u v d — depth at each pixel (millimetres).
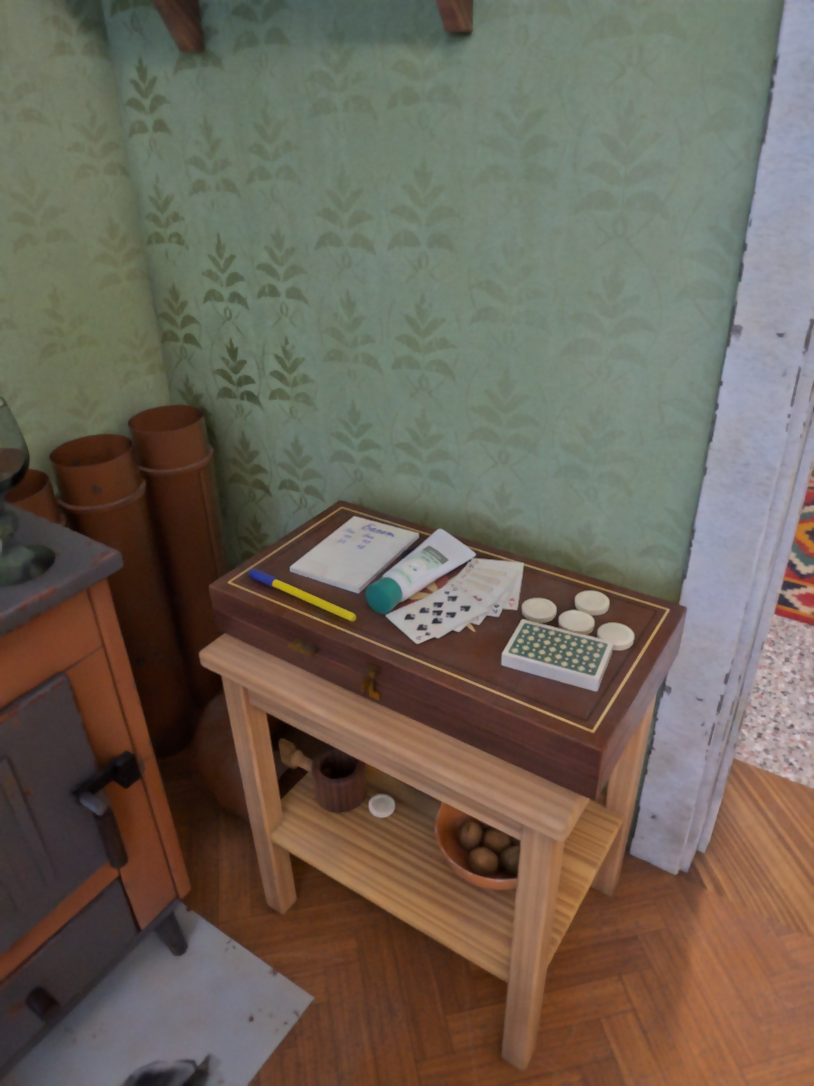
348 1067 875
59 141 999
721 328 743
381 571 841
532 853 676
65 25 961
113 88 1041
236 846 1146
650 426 828
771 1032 893
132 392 1210
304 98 888
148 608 1167
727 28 631
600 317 806
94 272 1097
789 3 588
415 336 948
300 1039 903
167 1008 935
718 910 1035
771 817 1160
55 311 1063
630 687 672
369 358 1004
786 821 1153
